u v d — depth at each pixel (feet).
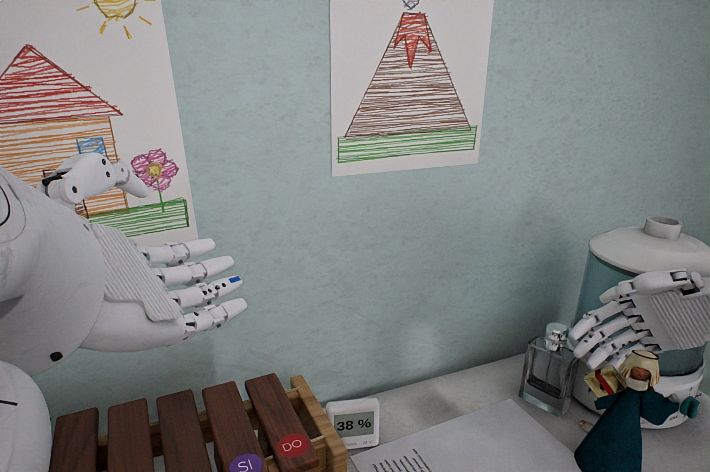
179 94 1.512
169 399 1.492
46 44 1.332
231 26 1.509
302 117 1.698
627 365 1.657
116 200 1.536
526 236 2.347
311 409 1.506
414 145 1.918
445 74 1.870
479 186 2.125
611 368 1.640
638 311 1.777
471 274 2.281
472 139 2.023
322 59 1.659
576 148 2.290
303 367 2.058
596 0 2.053
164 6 1.419
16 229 0.488
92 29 1.363
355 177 1.861
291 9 1.565
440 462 1.828
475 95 1.958
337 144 1.782
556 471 1.802
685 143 2.610
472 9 1.826
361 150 1.830
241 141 1.639
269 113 1.646
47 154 1.418
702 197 2.839
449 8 1.786
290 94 1.654
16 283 0.468
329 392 2.162
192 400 1.491
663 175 2.623
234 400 1.495
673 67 2.379
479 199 2.150
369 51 1.715
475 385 2.277
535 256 2.420
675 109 2.487
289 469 1.254
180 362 1.816
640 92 2.342
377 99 1.788
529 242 2.370
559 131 2.211
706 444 1.955
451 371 2.446
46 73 1.353
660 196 2.673
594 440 1.778
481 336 2.451
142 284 0.878
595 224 2.527
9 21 1.283
